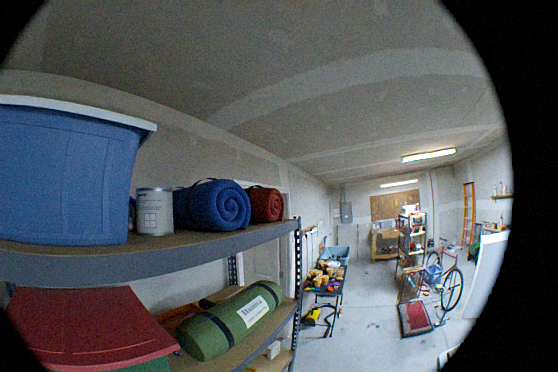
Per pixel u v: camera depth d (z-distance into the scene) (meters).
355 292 2.294
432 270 0.979
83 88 0.404
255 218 0.632
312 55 0.482
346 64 0.492
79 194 0.175
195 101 0.776
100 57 0.335
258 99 0.801
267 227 0.501
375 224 3.846
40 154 0.114
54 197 0.138
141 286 0.543
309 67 0.552
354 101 0.749
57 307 0.146
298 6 0.274
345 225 4.449
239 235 0.387
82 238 0.170
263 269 1.896
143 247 0.233
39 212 0.111
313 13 0.290
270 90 0.726
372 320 1.334
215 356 0.291
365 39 0.331
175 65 0.511
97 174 0.202
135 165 0.626
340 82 0.616
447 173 2.217
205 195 0.402
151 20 0.280
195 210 0.416
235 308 0.457
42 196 0.119
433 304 0.770
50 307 0.124
